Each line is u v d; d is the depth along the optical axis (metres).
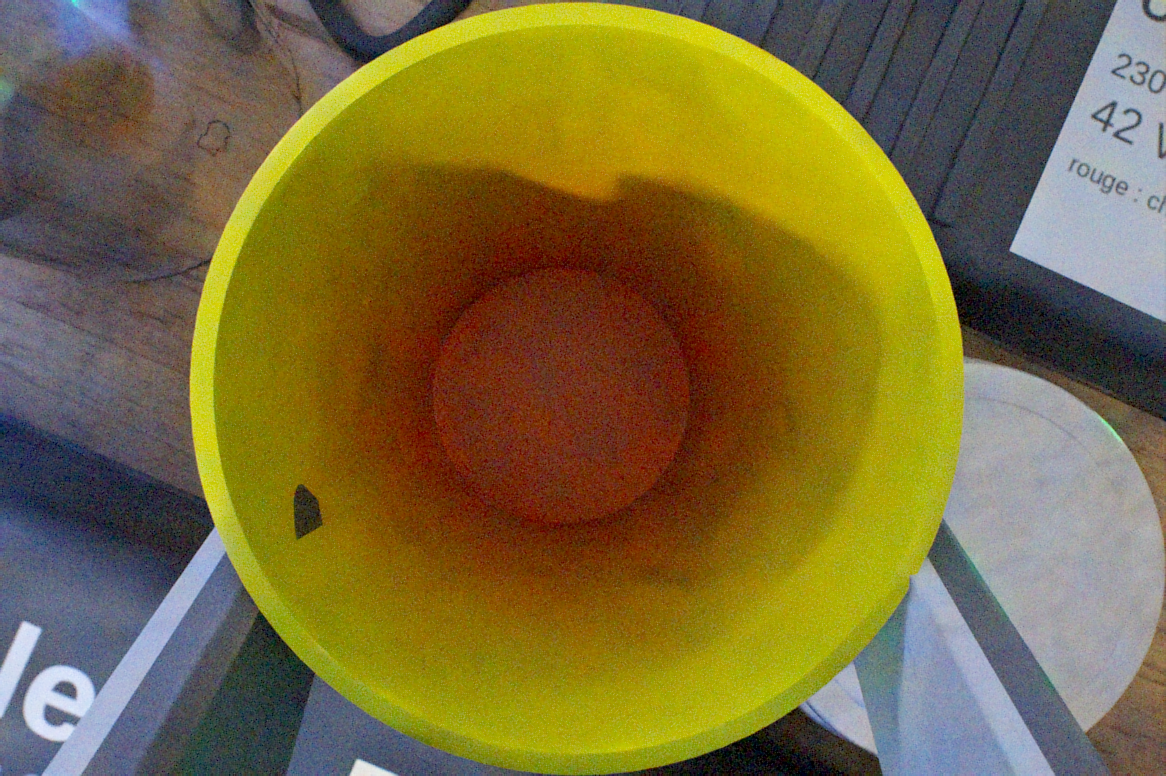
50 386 0.216
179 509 0.188
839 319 0.123
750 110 0.106
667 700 0.106
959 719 0.084
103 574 0.157
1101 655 0.170
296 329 0.117
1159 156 0.180
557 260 0.211
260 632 0.095
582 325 0.220
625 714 0.105
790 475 0.140
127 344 0.217
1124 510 0.171
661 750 0.096
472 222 0.159
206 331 0.094
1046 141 0.179
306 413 0.123
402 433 0.179
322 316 0.126
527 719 0.103
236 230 0.094
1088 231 0.179
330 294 0.126
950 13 0.179
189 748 0.078
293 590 0.098
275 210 0.098
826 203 0.111
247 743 0.091
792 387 0.146
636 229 0.172
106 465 0.195
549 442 0.219
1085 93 0.179
